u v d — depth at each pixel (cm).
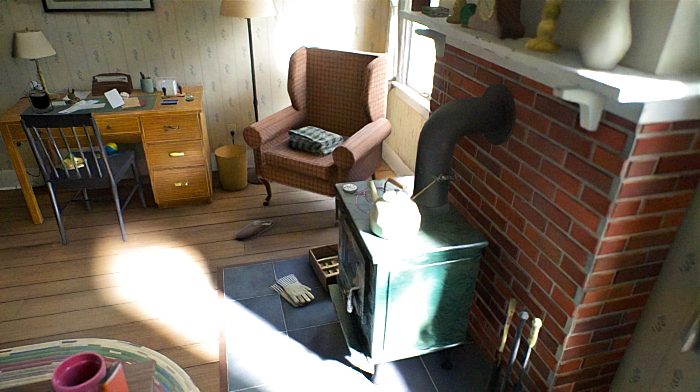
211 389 202.0
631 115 122.4
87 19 322.1
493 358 212.6
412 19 214.6
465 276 184.3
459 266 180.7
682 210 145.1
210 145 387.9
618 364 177.8
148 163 317.8
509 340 197.1
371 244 173.5
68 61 331.2
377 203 177.3
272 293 257.7
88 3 316.8
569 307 157.9
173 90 331.9
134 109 304.7
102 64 337.8
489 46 155.5
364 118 342.5
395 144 396.7
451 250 173.6
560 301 162.1
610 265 147.5
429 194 189.0
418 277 177.7
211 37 348.5
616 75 115.3
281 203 349.1
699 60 117.9
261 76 372.0
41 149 354.4
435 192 188.3
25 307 244.9
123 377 142.5
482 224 208.9
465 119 175.8
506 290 195.1
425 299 184.5
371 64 307.6
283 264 281.3
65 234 294.9
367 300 188.0
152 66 347.3
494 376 184.4
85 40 327.8
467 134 181.5
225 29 348.5
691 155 133.4
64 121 256.8
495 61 180.7
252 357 217.4
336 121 353.9
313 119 363.4
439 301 187.2
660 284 157.2
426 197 190.0
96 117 293.2
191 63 353.5
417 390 203.0
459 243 175.3
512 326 193.7
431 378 209.1
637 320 168.2
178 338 227.8
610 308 159.1
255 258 287.2
